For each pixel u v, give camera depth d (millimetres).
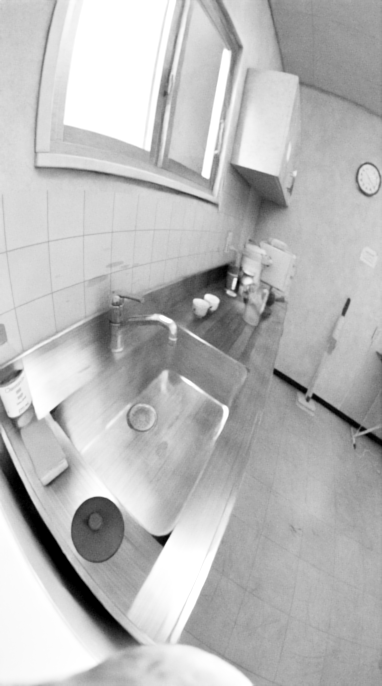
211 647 629
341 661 511
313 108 1213
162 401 767
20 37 116
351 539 1049
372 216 1287
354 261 1518
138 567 262
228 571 899
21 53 137
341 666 490
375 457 1670
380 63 470
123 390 664
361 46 466
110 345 616
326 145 1293
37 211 316
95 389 540
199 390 857
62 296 451
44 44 159
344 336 1785
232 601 791
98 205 445
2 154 210
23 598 130
